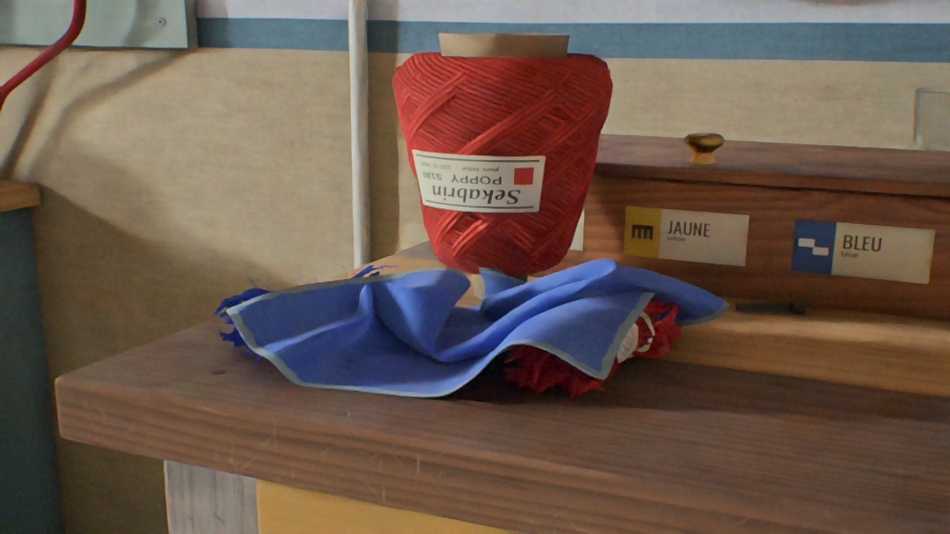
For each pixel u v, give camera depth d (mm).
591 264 536
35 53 1268
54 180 1306
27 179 1323
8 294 1316
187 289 1265
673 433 442
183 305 1274
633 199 662
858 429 448
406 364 522
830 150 729
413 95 579
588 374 480
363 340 541
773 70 940
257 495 498
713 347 557
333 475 453
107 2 1181
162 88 1207
